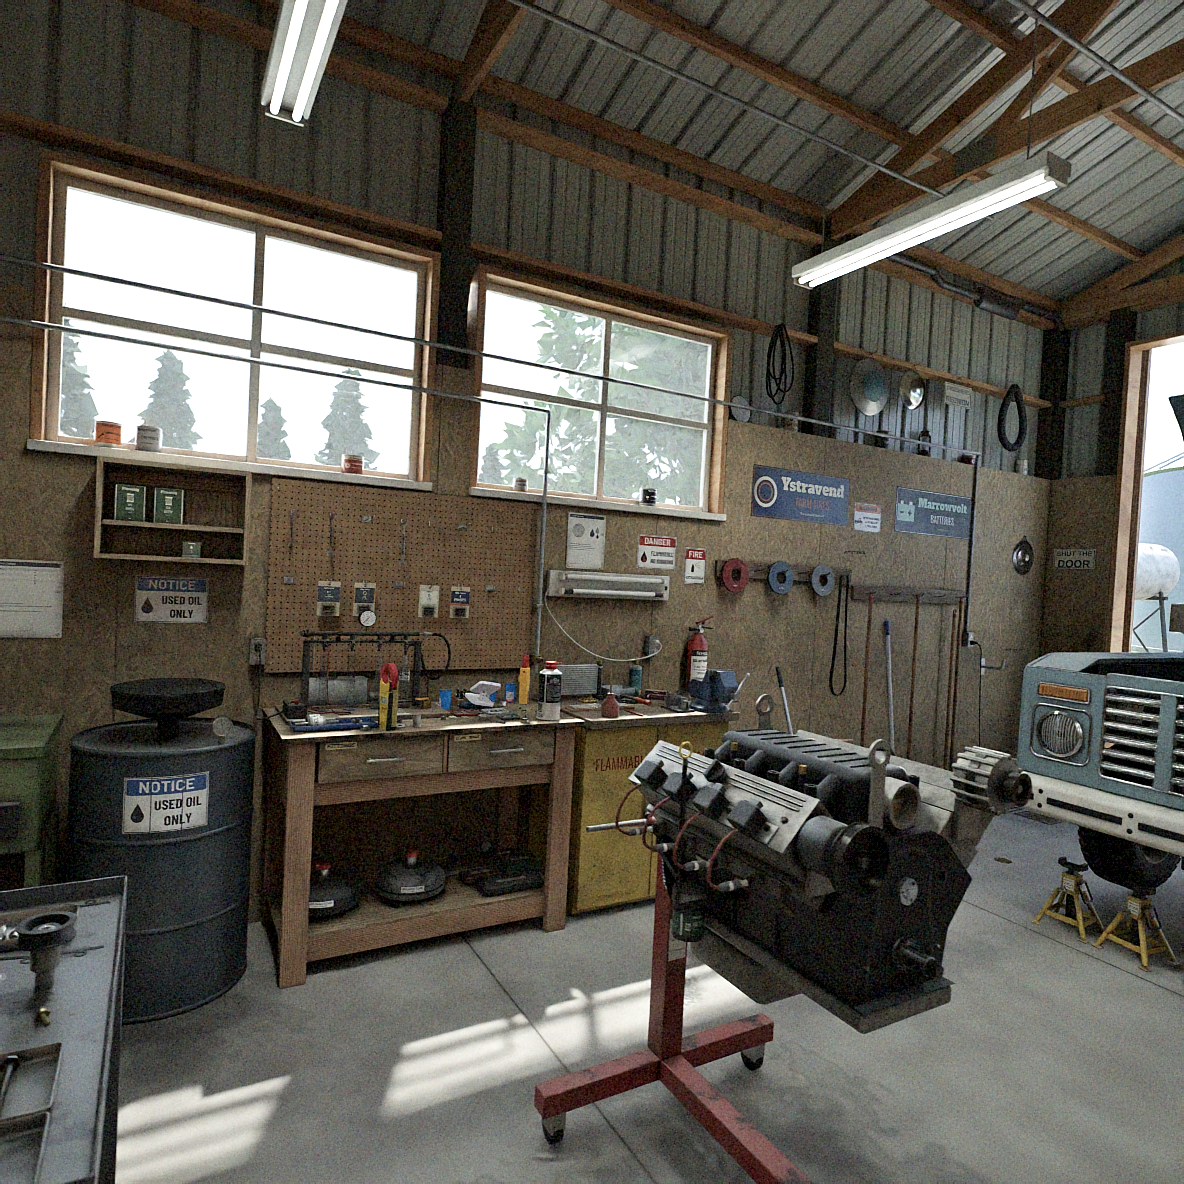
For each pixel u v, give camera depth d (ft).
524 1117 6.930
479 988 9.024
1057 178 8.792
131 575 9.465
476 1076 7.456
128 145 9.349
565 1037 8.157
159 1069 7.320
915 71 12.645
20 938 3.843
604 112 12.720
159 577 9.611
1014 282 18.633
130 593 9.469
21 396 8.841
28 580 8.941
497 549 11.798
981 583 18.026
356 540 10.732
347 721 9.563
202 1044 7.727
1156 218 16.874
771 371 15.092
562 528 12.425
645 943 10.346
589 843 10.894
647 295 13.177
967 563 17.727
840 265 11.452
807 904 4.738
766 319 14.956
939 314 17.524
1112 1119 7.312
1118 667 11.870
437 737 9.572
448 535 11.397
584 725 10.528
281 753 9.240
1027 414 19.388
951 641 16.543
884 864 4.368
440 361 11.415
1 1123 2.915
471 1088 7.280
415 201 11.507
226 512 9.944
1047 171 8.719
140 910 7.981
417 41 11.183
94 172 9.112
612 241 13.158
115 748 8.253
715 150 13.736
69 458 9.096
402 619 11.110
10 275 9.097
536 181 12.408
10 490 8.830
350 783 9.198
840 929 4.678
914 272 16.544
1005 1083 7.769
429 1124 6.782
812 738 6.231
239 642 10.110
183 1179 6.048
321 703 10.241
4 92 8.990
